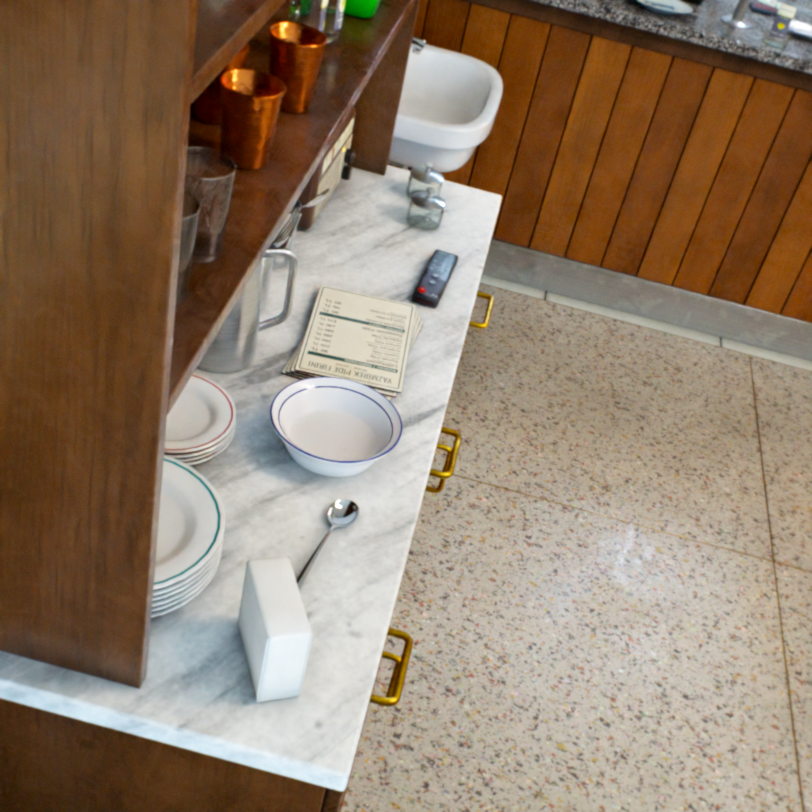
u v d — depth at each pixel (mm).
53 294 883
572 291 3697
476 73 2884
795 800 2303
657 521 2905
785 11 3068
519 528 2778
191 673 1195
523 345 3428
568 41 3227
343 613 1302
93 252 853
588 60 3247
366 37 1707
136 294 869
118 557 1051
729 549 2877
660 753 2326
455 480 2871
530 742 2282
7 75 778
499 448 3010
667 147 3360
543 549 2736
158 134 784
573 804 2189
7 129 803
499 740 2271
